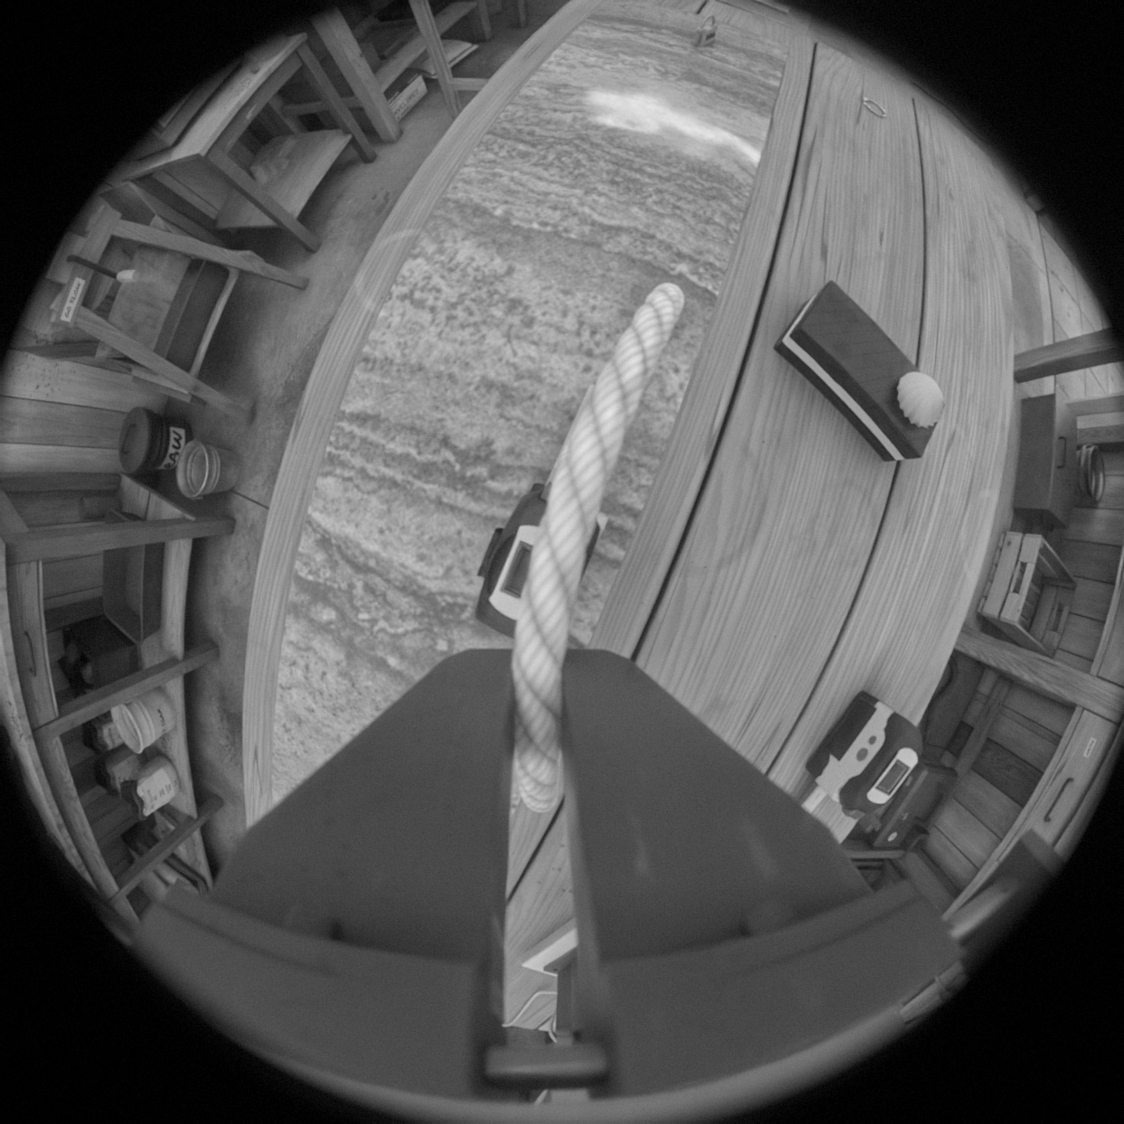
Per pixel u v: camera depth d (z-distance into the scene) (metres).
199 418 1.097
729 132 0.215
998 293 0.215
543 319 0.243
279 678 0.278
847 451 0.246
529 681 0.082
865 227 0.221
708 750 0.061
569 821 0.065
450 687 0.077
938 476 0.243
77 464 0.756
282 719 0.283
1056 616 0.807
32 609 0.405
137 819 1.162
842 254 0.227
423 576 0.264
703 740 0.063
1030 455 0.754
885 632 0.259
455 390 0.250
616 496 0.254
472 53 0.884
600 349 0.244
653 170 0.225
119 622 0.890
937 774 0.911
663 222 0.231
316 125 0.940
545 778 0.092
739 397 0.246
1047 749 0.664
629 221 0.232
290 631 0.273
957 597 0.253
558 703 0.086
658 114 0.216
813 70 0.193
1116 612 0.353
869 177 0.212
